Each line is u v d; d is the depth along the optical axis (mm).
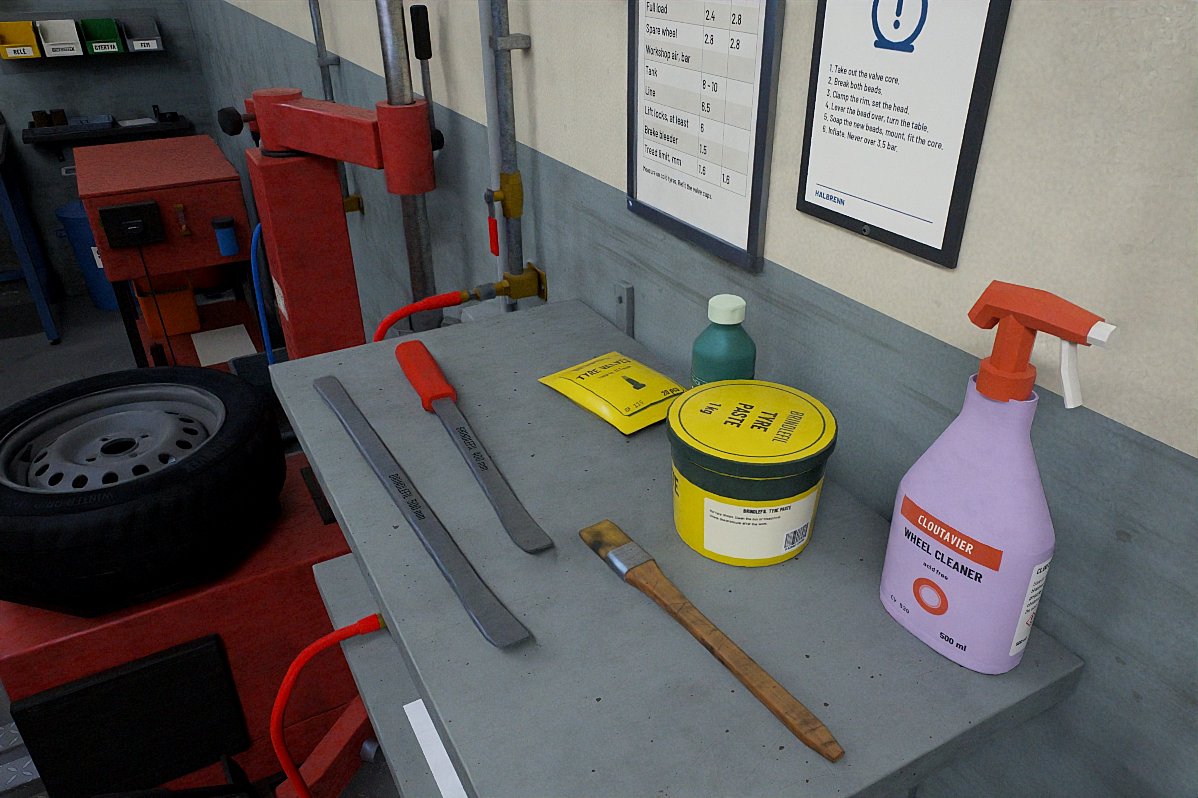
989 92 574
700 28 823
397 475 801
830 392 792
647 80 922
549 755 544
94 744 1753
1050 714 663
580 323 1115
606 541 705
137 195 3125
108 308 4553
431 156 1464
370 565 705
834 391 787
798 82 732
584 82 1051
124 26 4346
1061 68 533
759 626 639
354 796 2033
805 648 619
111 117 4399
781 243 801
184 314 3830
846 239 727
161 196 3162
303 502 2026
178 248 3262
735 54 787
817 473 669
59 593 1573
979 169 599
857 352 748
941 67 599
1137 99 500
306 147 1588
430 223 1740
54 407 1850
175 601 1743
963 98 590
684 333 989
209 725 1866
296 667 1009
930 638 613
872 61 650
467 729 562
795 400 718
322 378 983
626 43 949
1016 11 550
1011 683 590
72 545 1525
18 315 4518
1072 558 611
